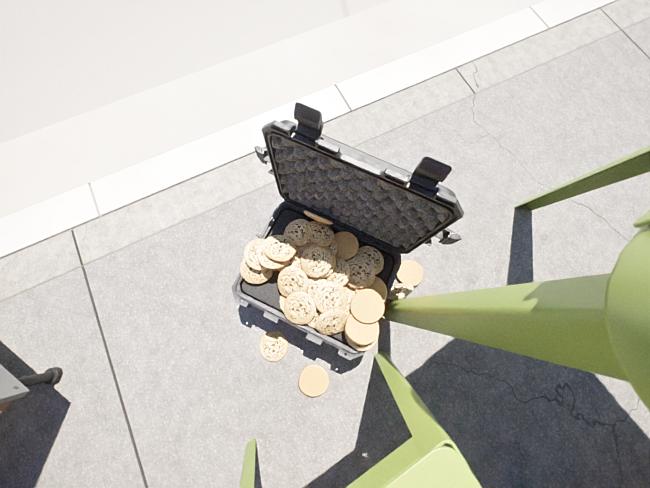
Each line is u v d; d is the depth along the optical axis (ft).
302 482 2.392
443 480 1.193
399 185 1.535
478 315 1.241
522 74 3.574
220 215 3.001
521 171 3.212
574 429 2.539
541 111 3.433
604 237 3.024
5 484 2.347
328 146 1.497
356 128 3.317
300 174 2.028
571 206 3.111
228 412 2.518
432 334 2.728
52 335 2.656
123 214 2.982
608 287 0.685
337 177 1.777
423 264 2.907
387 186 1.586
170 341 2.663
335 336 2.327
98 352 2.626
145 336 2.670
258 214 3.012
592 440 2.519
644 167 2.005
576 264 2.940
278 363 2.632
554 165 3.241
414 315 1.962
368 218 2.210
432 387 2.605
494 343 1.248
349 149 1.600
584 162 3.259
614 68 3.630
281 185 2.300
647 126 3.407
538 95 3.494
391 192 1.670
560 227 3.044
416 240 2.096
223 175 3.123
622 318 0.633
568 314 0.823
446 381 2.621
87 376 2.571
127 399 2.529
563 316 0.838
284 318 2.308
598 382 2.646
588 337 0.791
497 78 3.550
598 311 0.747
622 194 3.162
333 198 2.107
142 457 2.416
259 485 2.381
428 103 3.430
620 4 3.929
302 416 2.522
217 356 2.637
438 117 3.380
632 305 0.620
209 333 2.689
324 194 2.159
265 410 2.528
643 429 2.550
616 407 2.593
